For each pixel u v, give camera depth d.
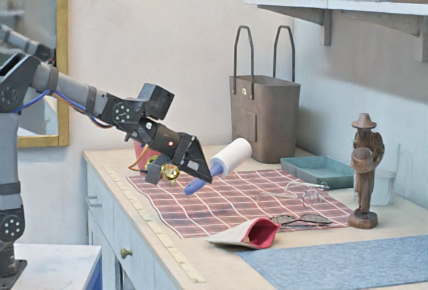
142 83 2.677
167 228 1.799
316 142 2.641
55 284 1.674
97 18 2.604
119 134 2.684
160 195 2.084
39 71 1.655
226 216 1.897
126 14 2.627
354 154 1.786
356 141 1.810
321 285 1.439
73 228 2.692
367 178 1.810
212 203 2.012
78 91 1.708
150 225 1.815
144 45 2.659
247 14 2.736
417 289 1.425
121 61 2.647
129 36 2.641
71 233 2.692
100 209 2.414
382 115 2.204
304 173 2.214
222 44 2.729
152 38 2.662
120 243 2.106
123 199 2.044
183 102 2.725
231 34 2.732
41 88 1.669
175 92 2.712
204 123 2.756
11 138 1.649
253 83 2.484
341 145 2.462
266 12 2.752
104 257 2.422
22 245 1.928
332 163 2.378
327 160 2.409
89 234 2.674
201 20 2.697
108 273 2.363
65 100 1.689
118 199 2.047
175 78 2.704
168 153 1.825
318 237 1.739
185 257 1.599
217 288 1.436
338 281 1.458
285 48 2.791
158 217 1.886
